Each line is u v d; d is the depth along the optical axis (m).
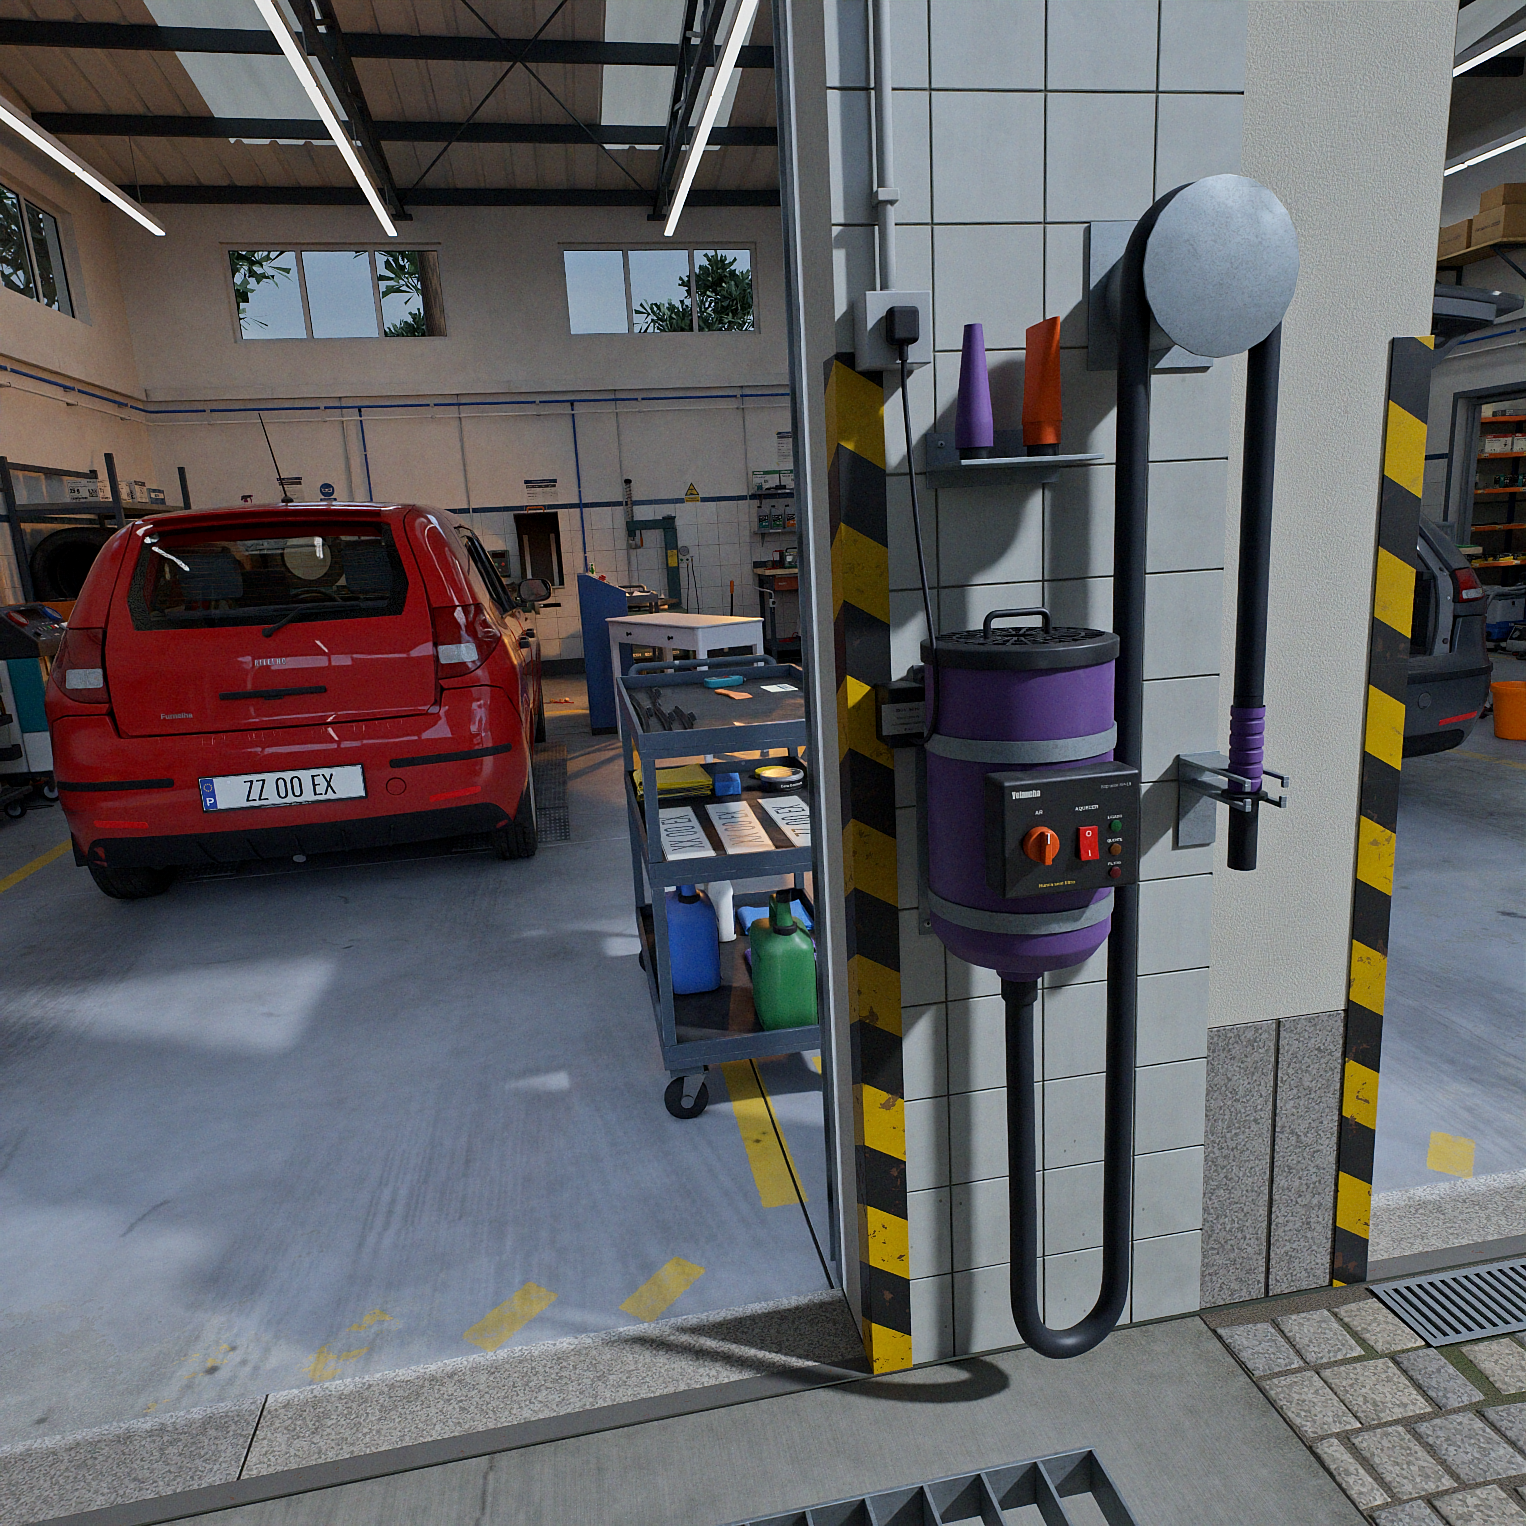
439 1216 2.144
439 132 8.304
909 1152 1.626
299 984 3.326
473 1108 2.542
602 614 7.041
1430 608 4.326
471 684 3.937
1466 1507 1.431
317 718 3.773
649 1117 2.461
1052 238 1.396
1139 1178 1.714
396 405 9.642
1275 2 1.390
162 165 8.656
